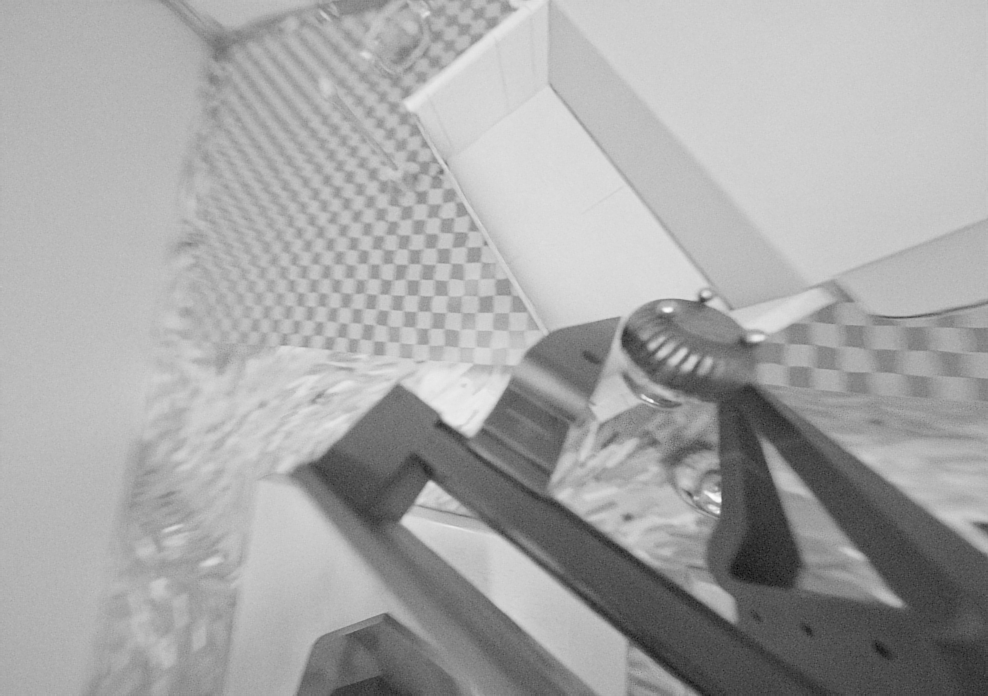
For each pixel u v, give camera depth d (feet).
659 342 0.281
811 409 0.605
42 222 0.895
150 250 1.137
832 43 0.350
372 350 0.891
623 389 0.517
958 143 0.308
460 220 0.866
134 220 1.090
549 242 0.778
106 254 1.025
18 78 0.844
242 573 0.921
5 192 0.832
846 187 0.384
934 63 0.302
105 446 1.044
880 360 0.584
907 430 0.564
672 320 0.286
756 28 0.397
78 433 0.983
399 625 0.711
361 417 0.170
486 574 0.681
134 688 0.978
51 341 0.921
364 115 1.009
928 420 0.558
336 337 0.931
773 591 0.193
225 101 1.213
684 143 0.525
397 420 0.172
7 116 0.830
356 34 1.066
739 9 0.404
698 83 0.474
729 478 0.268
